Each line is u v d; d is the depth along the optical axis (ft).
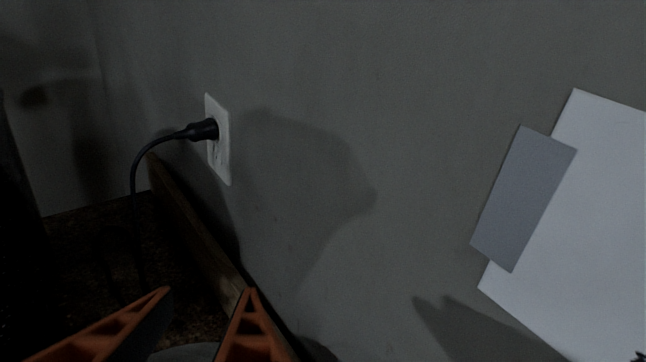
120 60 2.994
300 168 1.245
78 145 4.063
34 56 3.465
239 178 1.676
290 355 1.517
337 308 1.282
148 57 2.342
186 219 2.145
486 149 0.704
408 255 0.942
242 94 1.446
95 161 4.251
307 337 1.529
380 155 0.932
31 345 1.502
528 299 0.705
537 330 0.706
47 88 3.645
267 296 1.764
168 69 2.087
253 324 0.419
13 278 1.358
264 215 1.564
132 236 2.363
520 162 0.651
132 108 3.087
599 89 0.542
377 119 0.909
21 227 1.385
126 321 0.413
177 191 2.305
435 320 0.924
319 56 1.023
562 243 0.631
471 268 0.799
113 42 3.032
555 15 0.562
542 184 0.631
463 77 0.705
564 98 0.581
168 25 1.909
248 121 1.463
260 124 1.391
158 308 0.447
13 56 3.376
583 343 0.644
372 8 0.836
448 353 0.917
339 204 1.121
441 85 0.746
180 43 1.838
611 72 0.526
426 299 0.930
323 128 1.090
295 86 1.149
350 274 1.168
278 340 0.369
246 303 0.451
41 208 4.155
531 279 0.690
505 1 0.613
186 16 1.693
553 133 0.599
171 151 2.465
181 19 1.749
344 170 1.061
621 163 0.538
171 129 2.337
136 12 2.303
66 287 2.007
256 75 1.323
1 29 3.240
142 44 2.375
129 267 2.162
